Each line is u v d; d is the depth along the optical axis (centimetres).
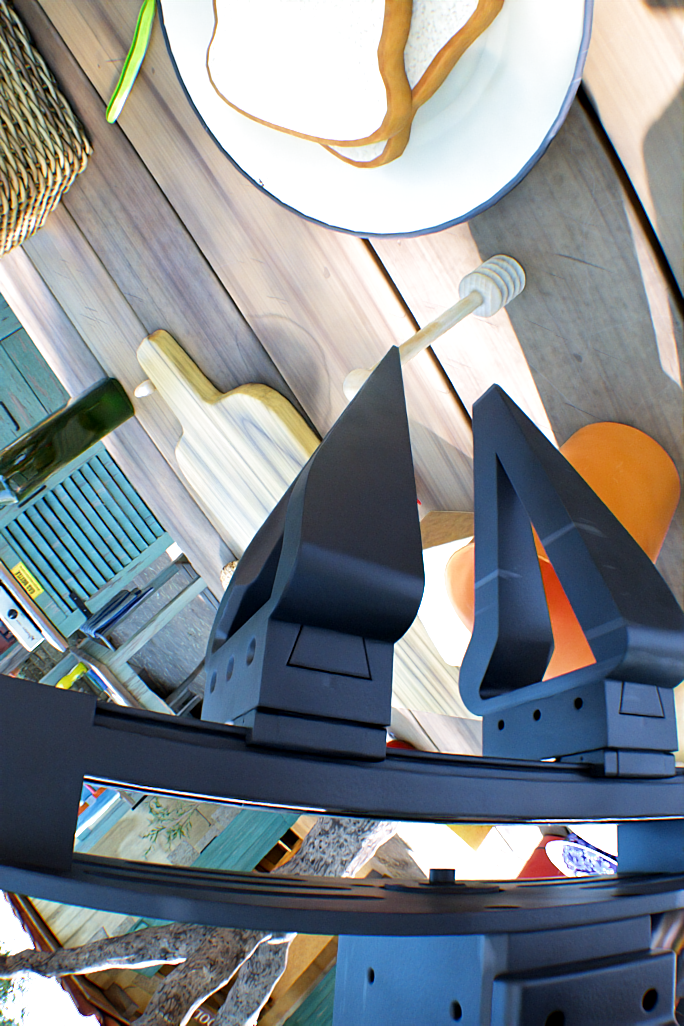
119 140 37.4
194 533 73.9
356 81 21.3
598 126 20.7
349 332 36.2
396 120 21.8
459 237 27.4
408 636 51.2
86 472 223.8
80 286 54.0
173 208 39.3
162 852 501.5
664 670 10.7
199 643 441.7
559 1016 5.8
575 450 27.3
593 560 11.4
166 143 35.0
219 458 53.0
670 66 16.9
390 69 20.4
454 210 24.5
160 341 48.4
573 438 28.8
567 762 10.1
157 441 64.1
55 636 211.9
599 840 31.9
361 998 8.4
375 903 7.1
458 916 6.3
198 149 33.7
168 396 52.0
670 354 24.3
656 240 22.5
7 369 206.5
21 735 6.9
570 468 13.7
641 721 10.6
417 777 8.7
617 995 6.1
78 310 57.4
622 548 12.1
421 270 30.0
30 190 37.1
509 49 19.4
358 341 36.2
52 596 214.1
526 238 25.3
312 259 34.2
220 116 28.9
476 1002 6.2
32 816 6.5
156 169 37.2
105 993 407.2
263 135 28.7
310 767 8.2
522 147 20.9
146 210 40.6
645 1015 6.1
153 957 296.3
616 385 27.0
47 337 66.9
